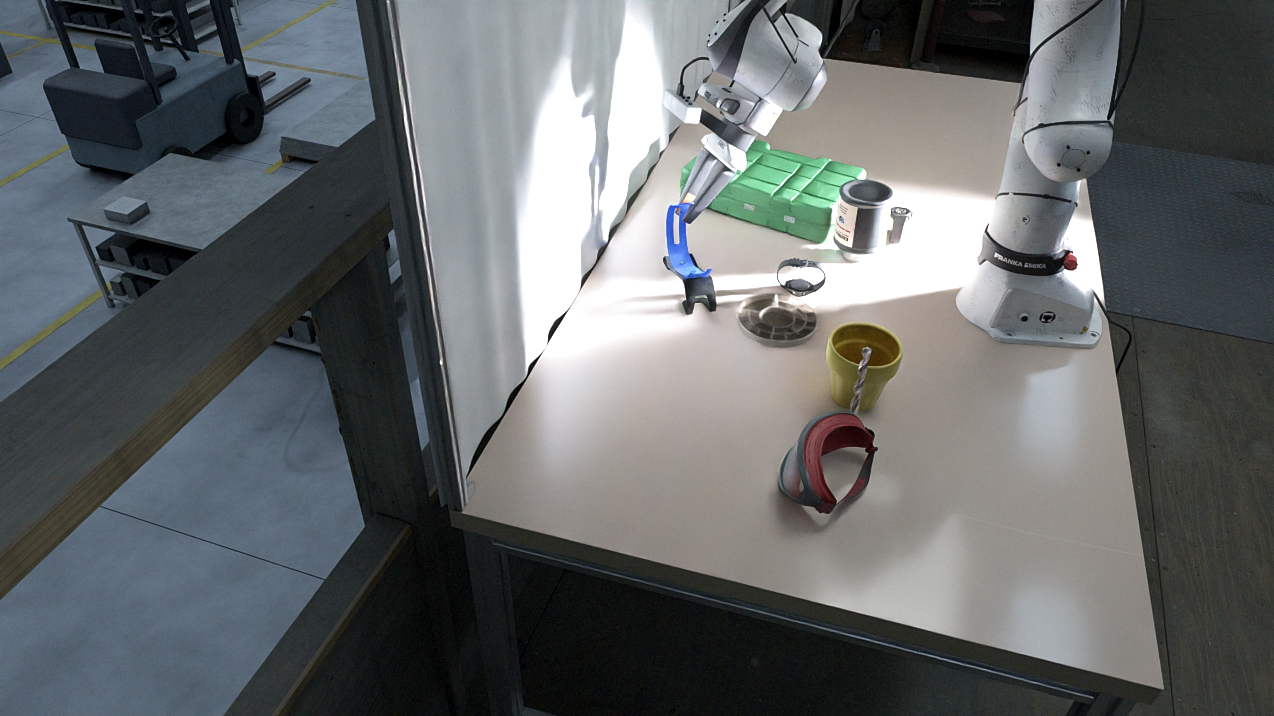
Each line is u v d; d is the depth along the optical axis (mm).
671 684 1809
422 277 948
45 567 5917
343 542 6110
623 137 1623
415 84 896
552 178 1333
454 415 1085
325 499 6395
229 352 895
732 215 1733
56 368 865
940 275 1601
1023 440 1289
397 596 1403
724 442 1277
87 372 861
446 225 1031
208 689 5281
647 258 1628
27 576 5861
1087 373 1404
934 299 1546
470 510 1175
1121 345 2658
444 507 1495
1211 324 2736
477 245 1119
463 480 1153
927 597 1084
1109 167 3487
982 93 2196
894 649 1103
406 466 1312
